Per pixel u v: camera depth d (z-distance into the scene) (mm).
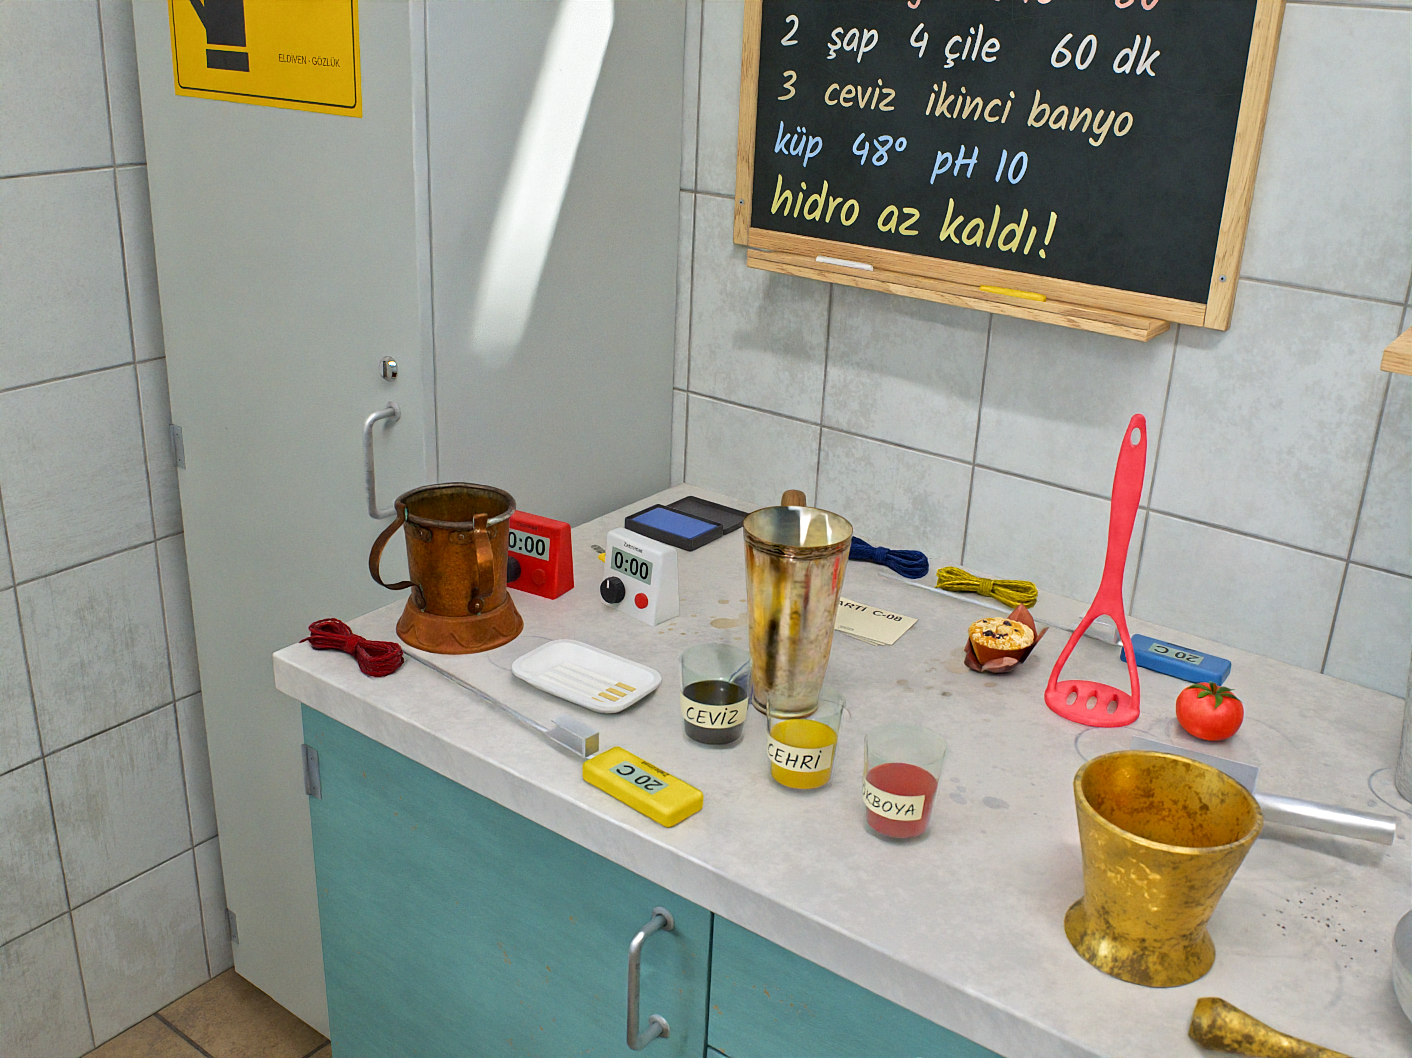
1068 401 1416
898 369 1527
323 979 1839
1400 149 1164
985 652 1296
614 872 1095
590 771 1085
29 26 1519
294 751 1718
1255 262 1264
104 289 1679
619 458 1673
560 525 1397
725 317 1652
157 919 1992
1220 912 969
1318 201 1216
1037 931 942
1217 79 1228
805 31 1466
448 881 1239
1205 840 931
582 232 1513
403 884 1286
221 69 1433
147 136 1548
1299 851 1043
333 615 1583
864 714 1217
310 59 1344
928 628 1387
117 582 1799
